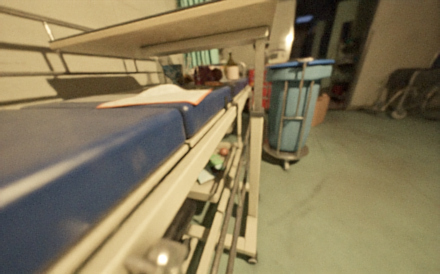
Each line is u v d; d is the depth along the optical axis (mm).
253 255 610
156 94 377
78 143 110
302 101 992
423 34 2057
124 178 132
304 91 963
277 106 1090
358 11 2966
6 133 152
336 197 949
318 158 1367
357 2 2918
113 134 129
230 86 565
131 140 138
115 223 130
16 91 506
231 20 333
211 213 908
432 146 1409
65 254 102
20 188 76
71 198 95
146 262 110
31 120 206
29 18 436
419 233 717
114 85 839
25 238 77
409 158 1265
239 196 542
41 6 551
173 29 362
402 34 2115
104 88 787
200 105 289
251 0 265
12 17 489
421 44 2102
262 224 819
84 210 103
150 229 140
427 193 925
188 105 249
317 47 4415
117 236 124
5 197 71
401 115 2074
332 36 3243
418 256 634
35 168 84
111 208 124
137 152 145
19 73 422
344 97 2947
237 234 475
